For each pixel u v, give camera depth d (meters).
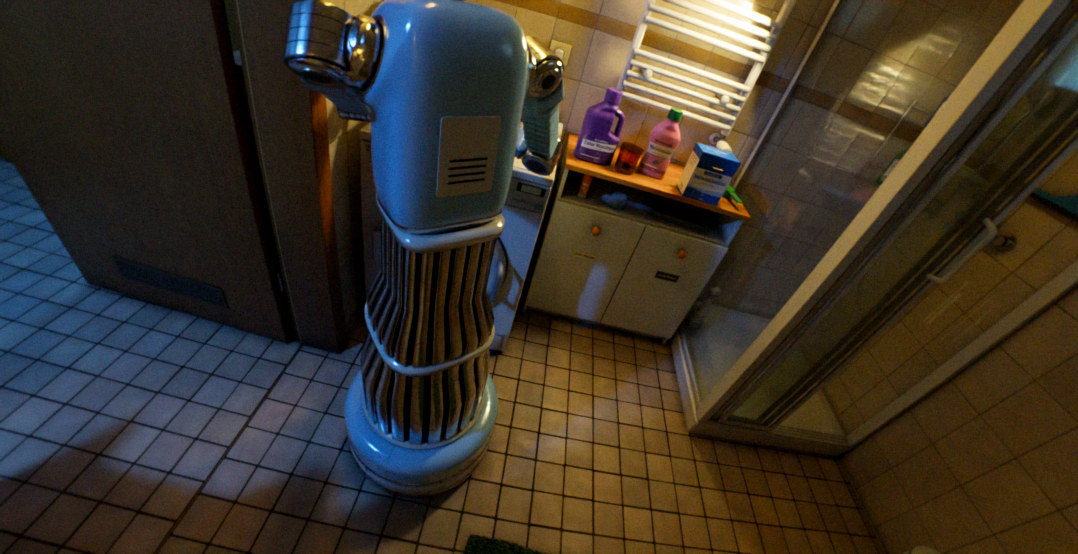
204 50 0.805
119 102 0.898
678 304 1.773
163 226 1.133
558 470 1.331
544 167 1.036
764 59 1.359
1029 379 1.080
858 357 1.709
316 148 0.964
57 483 0.908
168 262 1.229
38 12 0.782
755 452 1.582
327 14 0.499
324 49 0.500
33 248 1.407
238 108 0.904
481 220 0.753
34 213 1.535
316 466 1.133
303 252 1.166
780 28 1.304
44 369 1.100
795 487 1.491
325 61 0.511
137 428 1.062
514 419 1.444
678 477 1.415
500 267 1.296
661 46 1.445
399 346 0.819
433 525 1.099
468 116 0.609
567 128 1.667
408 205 0.643
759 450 1.594
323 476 1.118
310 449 1.166
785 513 1.393
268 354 1.369
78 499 0.898
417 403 0.916
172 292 1.321
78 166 1.031
